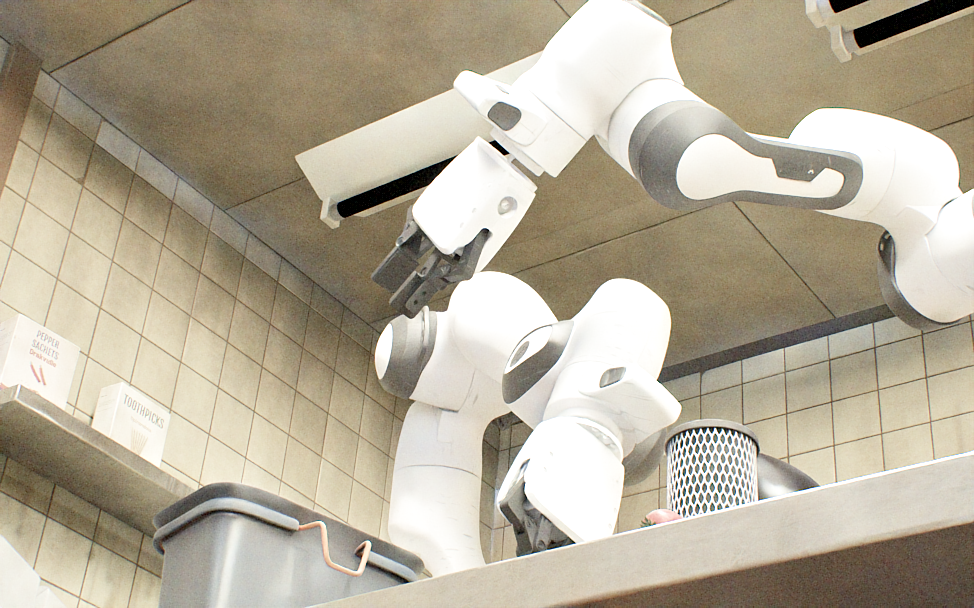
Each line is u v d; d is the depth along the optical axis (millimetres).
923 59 2654
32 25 2745
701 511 1039
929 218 1655
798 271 3166
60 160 2811
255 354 3100
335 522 1282
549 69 1488
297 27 2699
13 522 2505
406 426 1997
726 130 1458
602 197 3018
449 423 1964
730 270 3180
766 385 3368
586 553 956
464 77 1487
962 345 3137
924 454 3064
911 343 3209
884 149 1616
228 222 3144
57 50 2793
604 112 1506
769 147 1493
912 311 1705
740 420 3361
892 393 3175
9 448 2501
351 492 3230
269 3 2658
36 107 2797
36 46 2788
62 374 2533
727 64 2698
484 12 2638
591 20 1478
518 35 2676
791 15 2594
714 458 1060
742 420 3360
